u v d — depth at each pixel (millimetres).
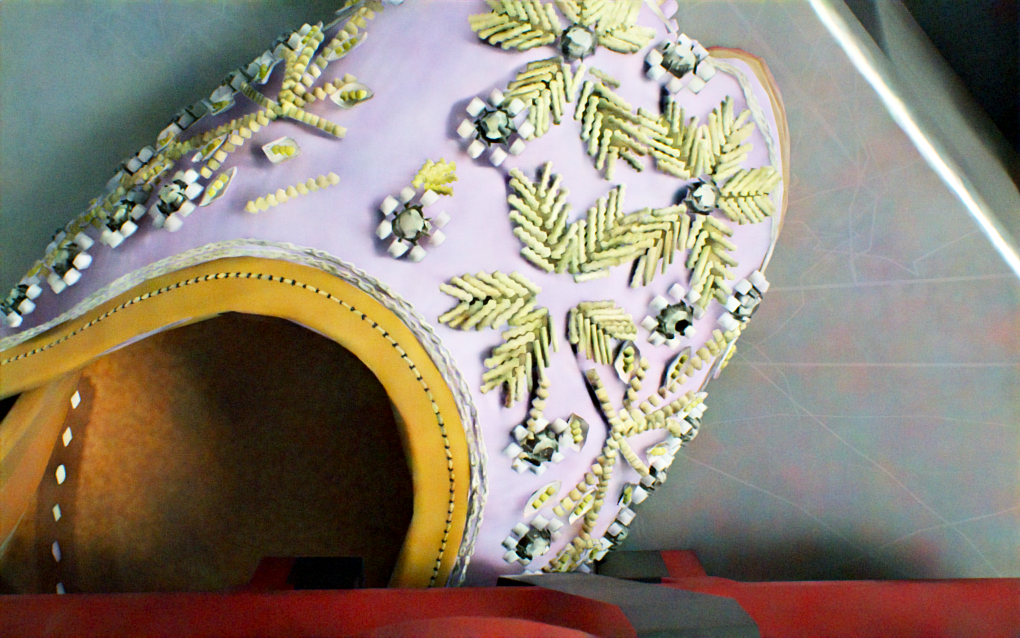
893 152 211
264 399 232
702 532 230
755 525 228
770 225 193
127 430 239
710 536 230
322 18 223
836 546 226
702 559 231
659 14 183
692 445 227
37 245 242
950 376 216
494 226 177
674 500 230
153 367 235
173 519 241
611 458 192
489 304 177
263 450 235
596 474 193
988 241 211
